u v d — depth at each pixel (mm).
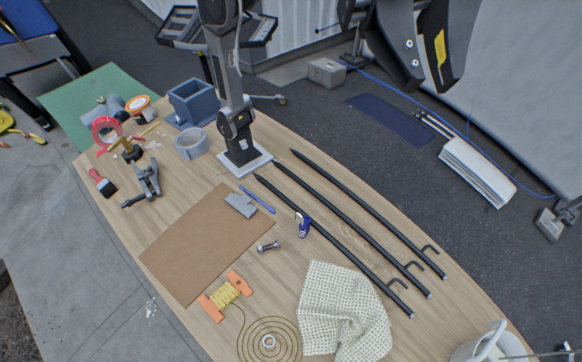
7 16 1473
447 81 170
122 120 1071
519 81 1390
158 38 1109
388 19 146
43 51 1582
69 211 1672
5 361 1504
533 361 538
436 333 557
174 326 1453
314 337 542
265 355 547
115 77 1196
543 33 1256
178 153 667
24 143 1902
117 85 1173
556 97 1336
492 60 1412
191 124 702
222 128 523
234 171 641
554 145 1467
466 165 1578
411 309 570
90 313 1472
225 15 260
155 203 639
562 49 1248
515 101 1464
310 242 607
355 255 600
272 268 592
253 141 668
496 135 1741
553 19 1226
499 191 1524
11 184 1777
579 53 1230
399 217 625
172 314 1470
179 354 1416
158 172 647
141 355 1414
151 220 626
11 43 1518
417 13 1517
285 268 592
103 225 1624
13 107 2018
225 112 470
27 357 1520
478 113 1718
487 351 387
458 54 158
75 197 1704
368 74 2045
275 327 561
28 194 1743
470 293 579
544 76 1319
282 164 664
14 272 1555
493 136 1771
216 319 557
